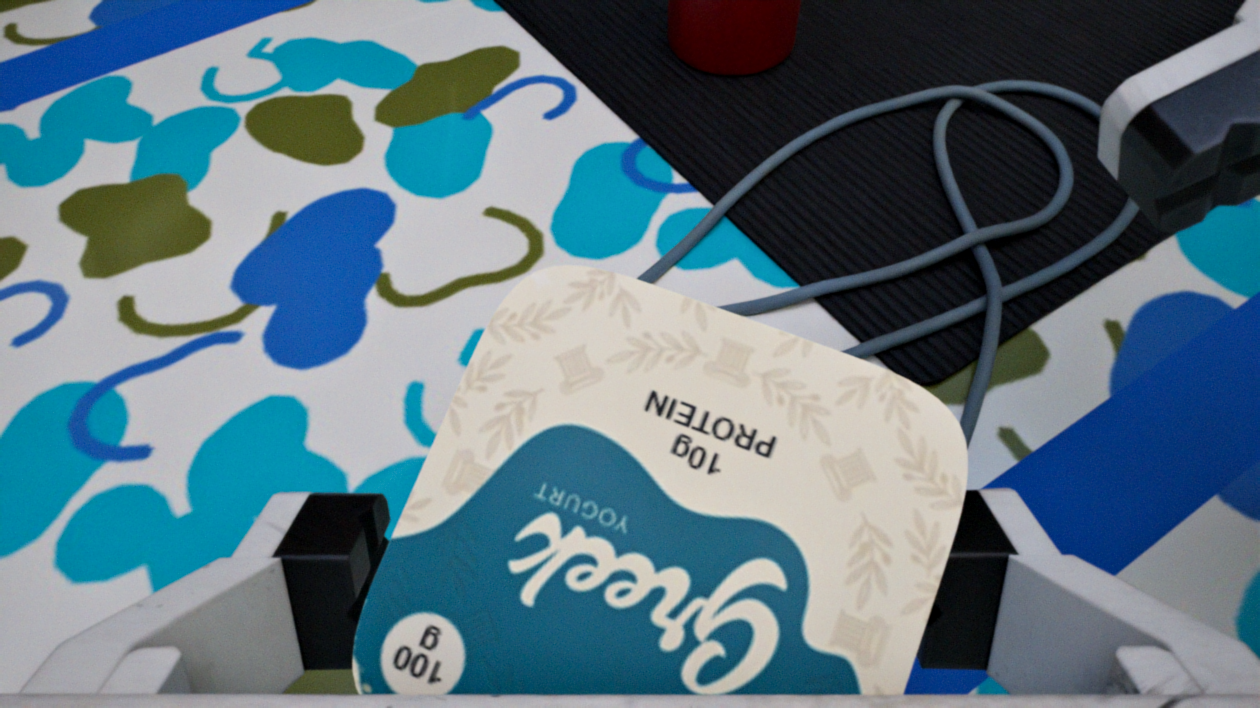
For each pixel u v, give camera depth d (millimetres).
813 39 390
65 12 427
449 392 285
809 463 110
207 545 255
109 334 304
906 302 299
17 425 282
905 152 344
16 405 287
